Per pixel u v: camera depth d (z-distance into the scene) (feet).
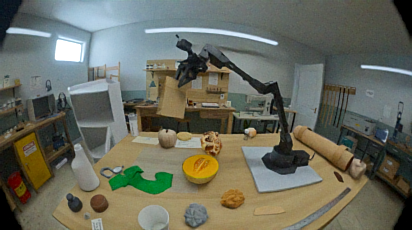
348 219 1.589
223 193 1.377
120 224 0.741
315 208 0.899
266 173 1.661
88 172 0.977
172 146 2.473
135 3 4.403
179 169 1.793
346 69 6.236
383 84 2.580
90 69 6.956
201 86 8.389
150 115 6.621
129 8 4.730
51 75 3.424
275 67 8.510
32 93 2.092
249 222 0.947
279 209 1.040
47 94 3.169
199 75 8.182
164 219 0.862
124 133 3.547
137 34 6.955
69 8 2.186
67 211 0.523
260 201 1.213
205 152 2.342
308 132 2.526
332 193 1.009
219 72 8.219
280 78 8.780
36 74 2.174
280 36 7.830
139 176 1.441
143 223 0.713
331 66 7.984
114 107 3.023
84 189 0.906
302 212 0.915
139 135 2.808
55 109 3.539
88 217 0.627
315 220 0.740
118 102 3.102
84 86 2.900
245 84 8.686
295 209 0.988
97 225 0.605
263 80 8.715
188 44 1.312
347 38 3.875
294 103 9.218
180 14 6.426
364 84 4.534
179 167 1.840
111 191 1.110
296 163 1.760
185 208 1.126
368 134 3.454
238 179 1.632
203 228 0.898
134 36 6.965
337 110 7.696
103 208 0.799
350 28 2.834
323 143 1.976
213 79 8.333
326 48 6.952
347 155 1.319
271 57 8.274
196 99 8.603
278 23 6.123
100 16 4.460
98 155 3.463
